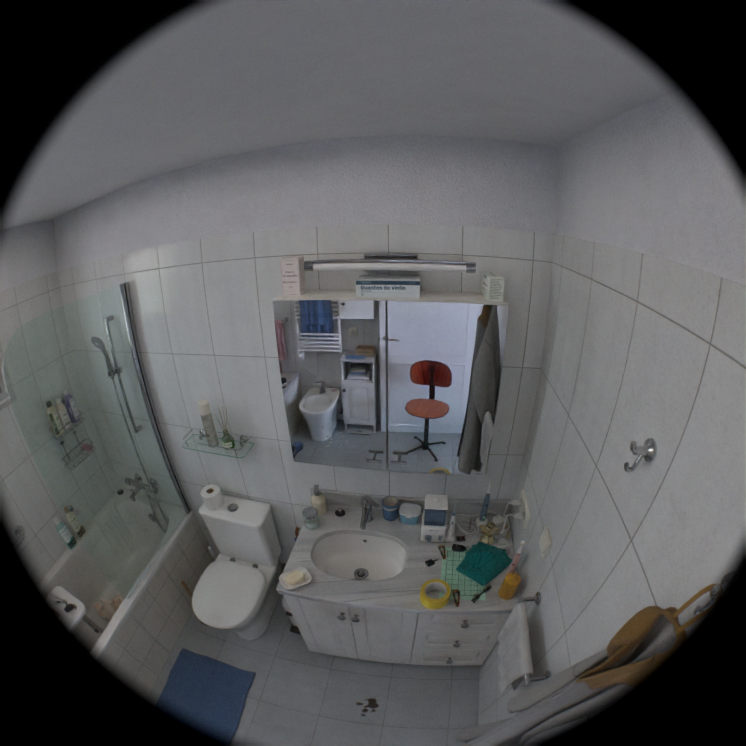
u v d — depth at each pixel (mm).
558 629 718
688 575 316
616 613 479
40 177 578
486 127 869
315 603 1247
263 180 1156
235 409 1557
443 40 368
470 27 317
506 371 1318
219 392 1535
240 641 1579
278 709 1180
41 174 560
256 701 1205
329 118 816
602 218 728
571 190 906
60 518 1387
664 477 456
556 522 947
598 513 687
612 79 367
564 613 717
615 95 428
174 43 274
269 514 1720
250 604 1456
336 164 1109
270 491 1730
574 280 940
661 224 476
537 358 1280
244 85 502
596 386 790
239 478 1731
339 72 503
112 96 357
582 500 792
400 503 1609
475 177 1068
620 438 642
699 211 355
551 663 674
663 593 361
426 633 1248
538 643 816
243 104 610
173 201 1217
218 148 979
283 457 1623
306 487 1678
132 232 1288
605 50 282
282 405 1509
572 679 380
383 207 1152
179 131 692
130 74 311
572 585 726
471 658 1358
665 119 368
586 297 858
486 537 1408
